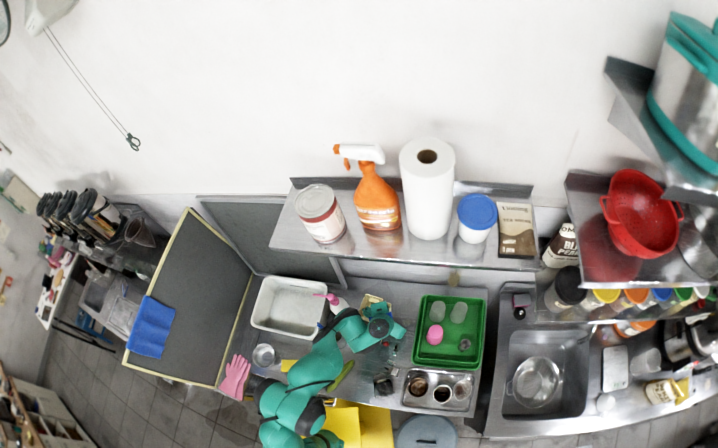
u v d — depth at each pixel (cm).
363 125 66.9
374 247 72.9
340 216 74.1
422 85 53.3
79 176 136.0
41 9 29.9
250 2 44.1
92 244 125.1
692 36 9.4
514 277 112.7
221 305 140.0
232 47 54.1
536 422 84.6
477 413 113.6
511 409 110.6
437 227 65.1
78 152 110.0
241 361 134.2
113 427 201.4
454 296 124.6
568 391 98.3
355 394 114.4
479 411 110.9
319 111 66.2
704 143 14.8
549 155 56.5
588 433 111.0
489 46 41.2
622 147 44.4
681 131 18.5
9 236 237.2
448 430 115.1
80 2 40.4
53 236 265.8
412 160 54.6
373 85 56.5
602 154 49.0
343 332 100.0
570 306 63.0
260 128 75.3
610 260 45.1
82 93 72.0
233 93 66.0
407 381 111.2
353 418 111.8
